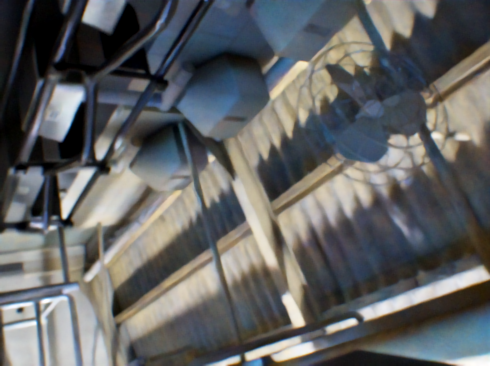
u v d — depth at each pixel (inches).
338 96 103.65
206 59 100.20
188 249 160.29
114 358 197.10
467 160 83.86
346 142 55.93
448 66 84.90
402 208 94.91
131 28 73.70
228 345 149.91
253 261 135.85
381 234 98.20
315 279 116.72
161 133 116.70
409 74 89.95
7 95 83.15
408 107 55.49
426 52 86.39
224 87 93.75
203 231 153.08
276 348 132.44
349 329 34.71
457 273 80.14
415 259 94.48
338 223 107.79
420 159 89.35
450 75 77.00
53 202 112.32
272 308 131.51
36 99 71.75
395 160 93.87
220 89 93.48
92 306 204.44
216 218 145.35
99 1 57.39
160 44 91.29
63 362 189.03
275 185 124.69
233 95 93.03
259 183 116.94
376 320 36.81
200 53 97.68
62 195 139.69
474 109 82.10
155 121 117.13
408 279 88.07
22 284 195.03
